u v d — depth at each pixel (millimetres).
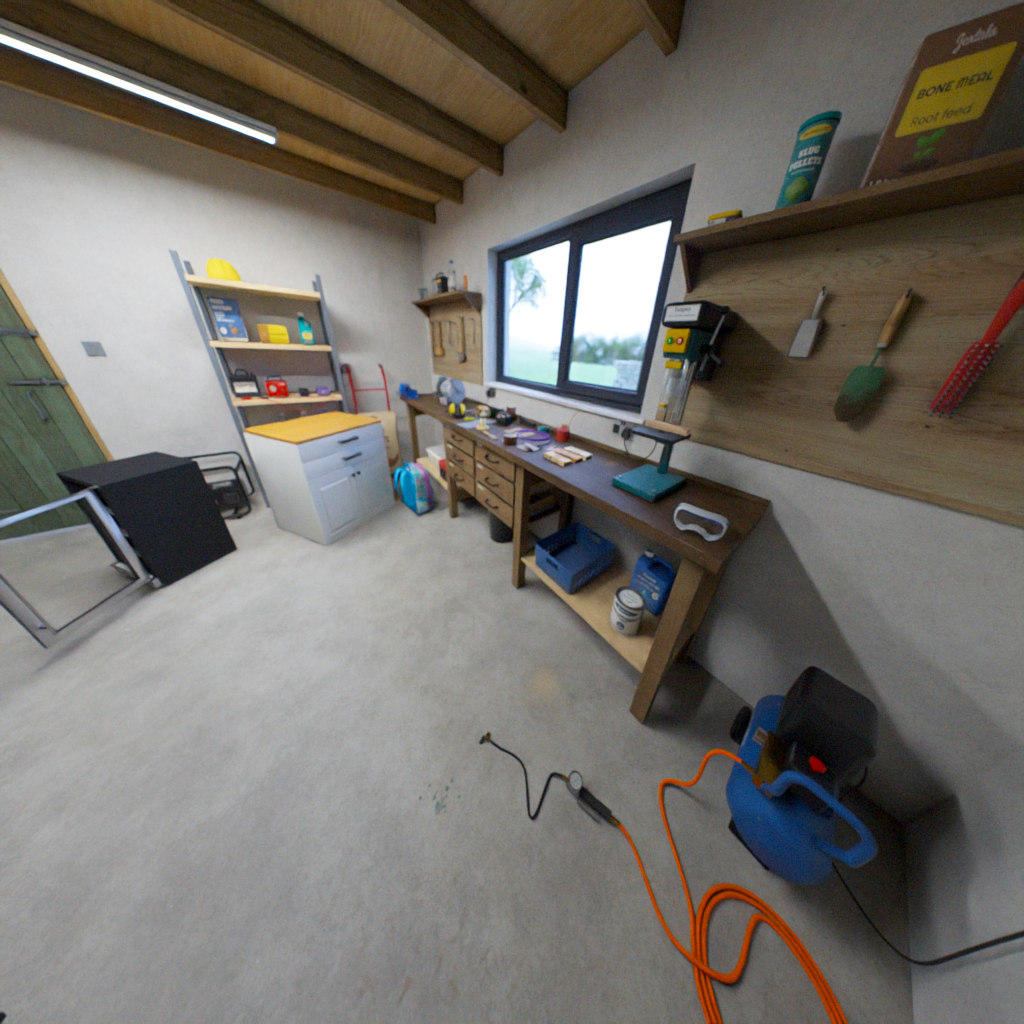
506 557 2216
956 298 718
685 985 742
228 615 1635
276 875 859
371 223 2746
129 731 1145
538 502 1892
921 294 756
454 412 2207
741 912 845
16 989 693
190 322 2256
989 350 681
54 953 735
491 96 1457
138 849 888
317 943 766
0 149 1617
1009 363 683
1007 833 731
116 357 2094
